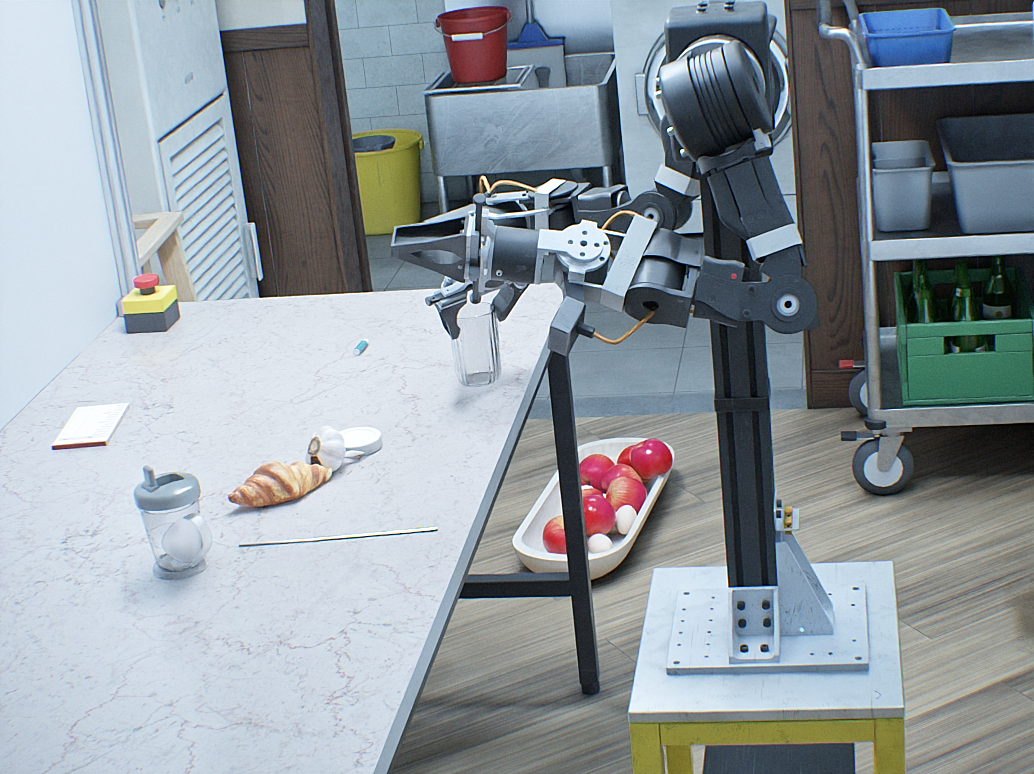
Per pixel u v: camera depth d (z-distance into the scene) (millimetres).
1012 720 2876
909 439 3948
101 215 2907
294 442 2376
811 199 4001
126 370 2708
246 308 2931
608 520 3543
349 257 4255
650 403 4296
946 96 3879
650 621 2327
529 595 3044
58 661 1874
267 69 4080
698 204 5457
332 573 2006
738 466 2167
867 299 3536
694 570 2446
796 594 2214
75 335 2790
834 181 3980
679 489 3831
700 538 3606
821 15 3491
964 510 3598
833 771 2359
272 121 4121
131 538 2145
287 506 2187
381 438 2332
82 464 2377
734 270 1864
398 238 1918
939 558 3420
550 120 5517
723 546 3563
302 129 4117
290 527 2130
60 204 2753
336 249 4205
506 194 2332
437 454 2291
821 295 4073
